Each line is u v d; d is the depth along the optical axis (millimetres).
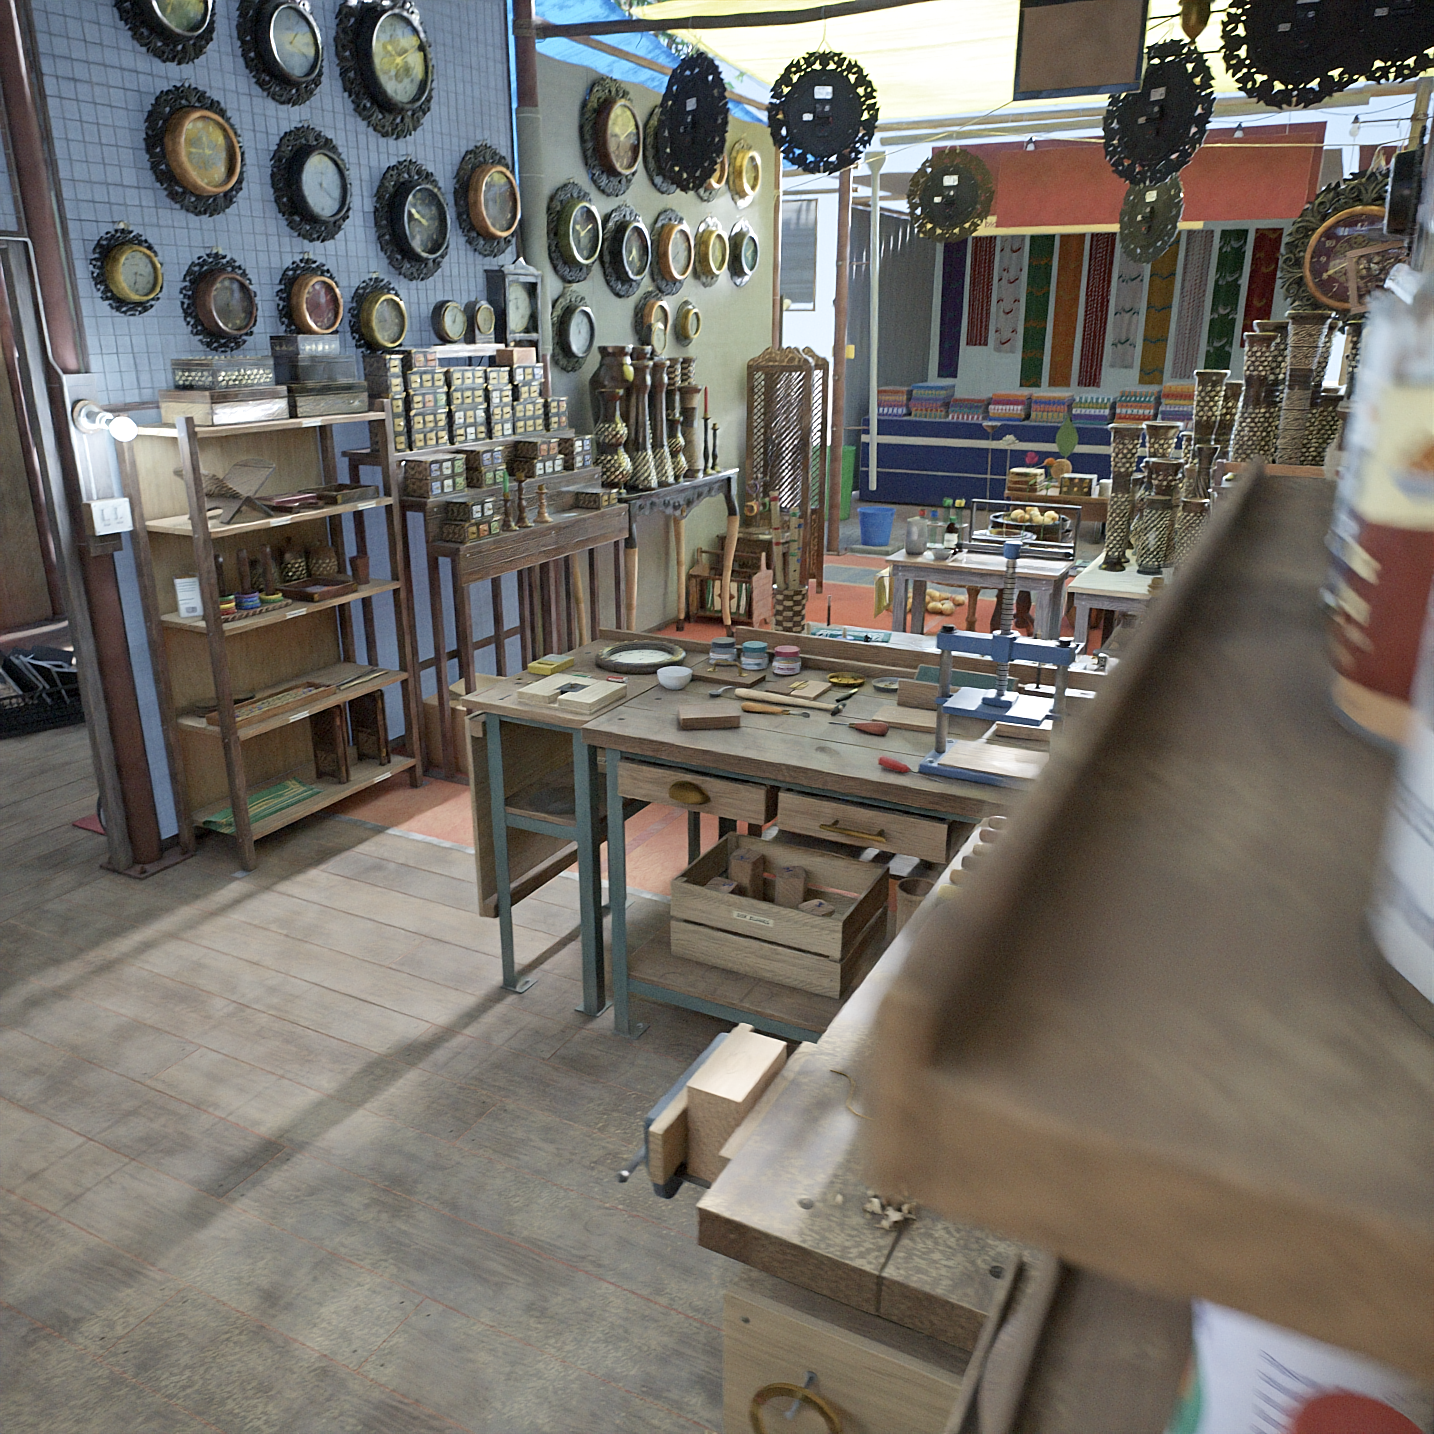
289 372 3633
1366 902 186
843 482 9895
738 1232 1187
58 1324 2015
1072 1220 138
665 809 4130
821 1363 1166
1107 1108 138
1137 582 4414
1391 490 239
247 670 3914
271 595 3676
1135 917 182
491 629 5102
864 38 5648
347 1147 2445
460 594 4107
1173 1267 134
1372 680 247
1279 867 198
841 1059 1443
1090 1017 156
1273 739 259
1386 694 244
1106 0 3761
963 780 2260
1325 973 166
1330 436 4395
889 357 11643
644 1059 2736
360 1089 2629
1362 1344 126
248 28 3526
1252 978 165
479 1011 2924
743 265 6473
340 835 3917
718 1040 1491
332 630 4231
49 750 4682
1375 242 4296
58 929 3313
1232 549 471
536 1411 1855
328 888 3553
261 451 3830
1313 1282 127
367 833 3932
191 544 3645
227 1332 1999
